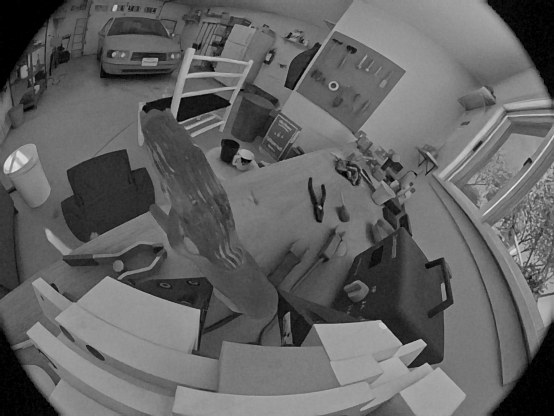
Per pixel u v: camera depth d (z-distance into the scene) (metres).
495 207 0.320
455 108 0.940
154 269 0.185
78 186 0.807
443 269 0.196
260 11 2.687
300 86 1.806
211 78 3.818
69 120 0.980
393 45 1.006
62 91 1.047
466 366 0.109
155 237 0.221
